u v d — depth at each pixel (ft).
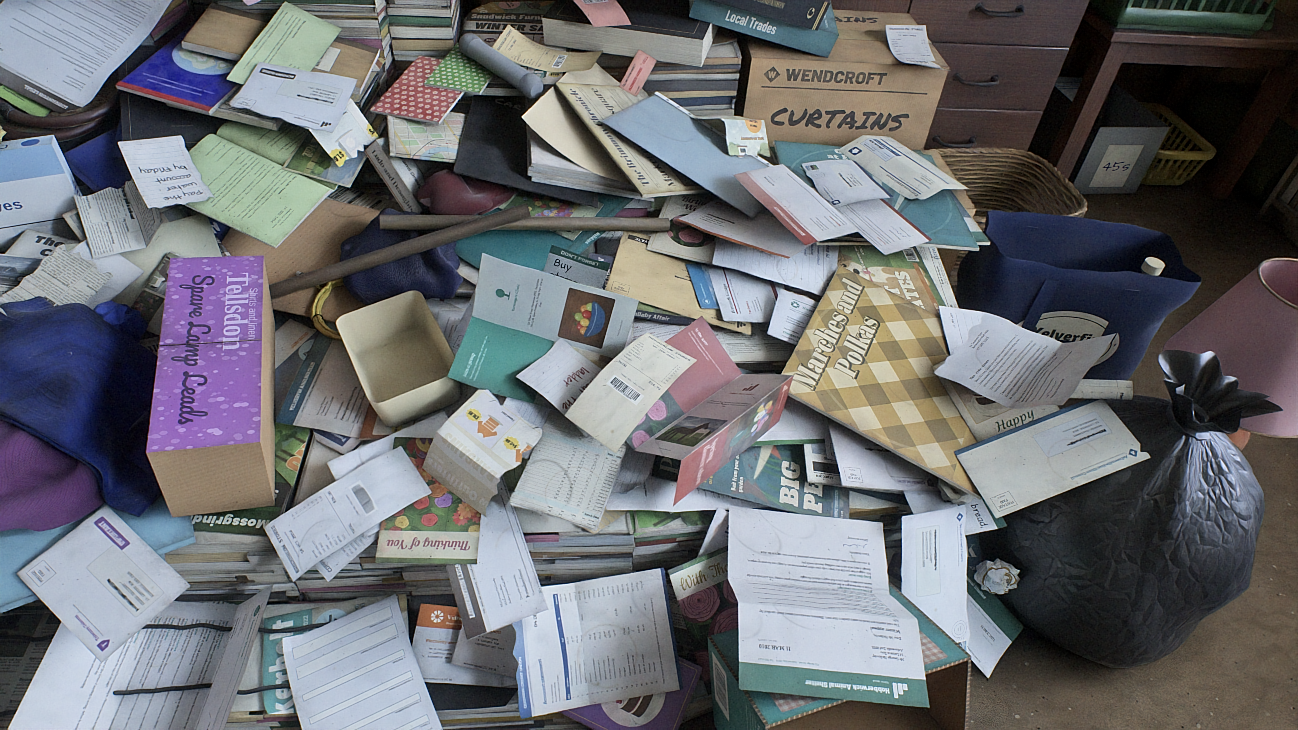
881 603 3.238
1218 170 7.159
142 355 3.514
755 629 2.984
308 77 4.169
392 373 3.761
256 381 3.182
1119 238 5.047
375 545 3.287
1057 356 3.769
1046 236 5.092
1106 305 4.734
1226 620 4.107
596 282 3.754
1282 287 4.245
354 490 3.307
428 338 3.896
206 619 3.391
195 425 2.993
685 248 4.297
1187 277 4.692
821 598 3.217
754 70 4.962
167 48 4.242
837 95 5.104
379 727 3.196
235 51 4.237
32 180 3.729
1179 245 6.658
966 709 3.077
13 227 3.829
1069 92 7.405
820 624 3.020
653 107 4.828
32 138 3.690
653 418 3.492
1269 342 3.896
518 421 3.393
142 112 4.075
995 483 3.545
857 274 4.352
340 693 3.216
